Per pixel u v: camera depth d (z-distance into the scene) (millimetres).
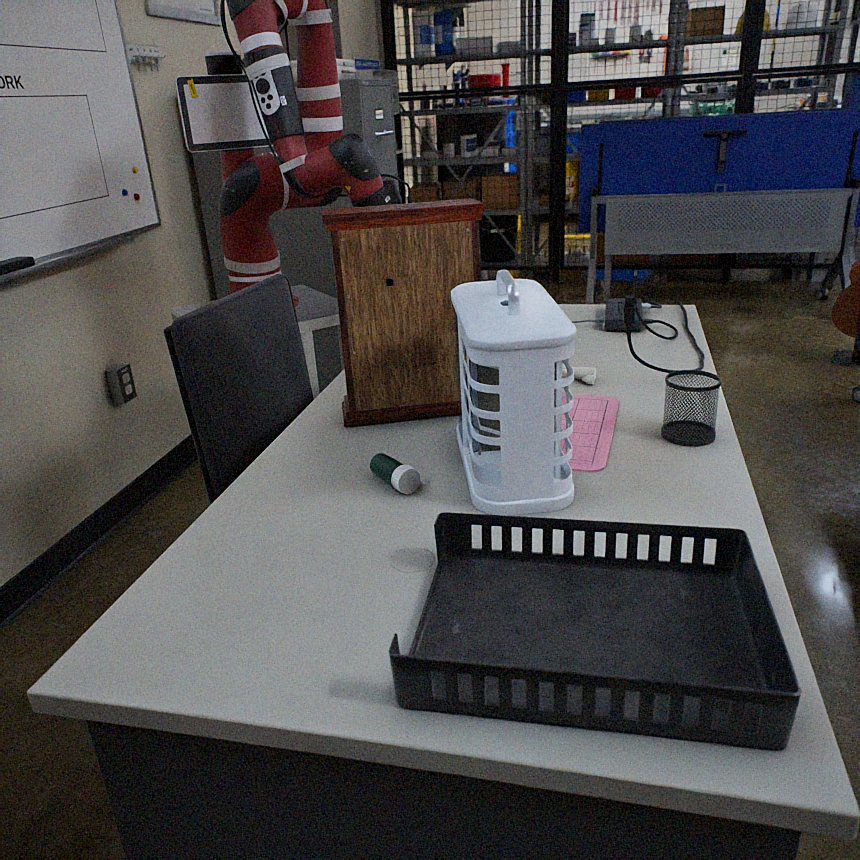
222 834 817
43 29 2116
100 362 2418
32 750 1663
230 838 817
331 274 2854
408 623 822
